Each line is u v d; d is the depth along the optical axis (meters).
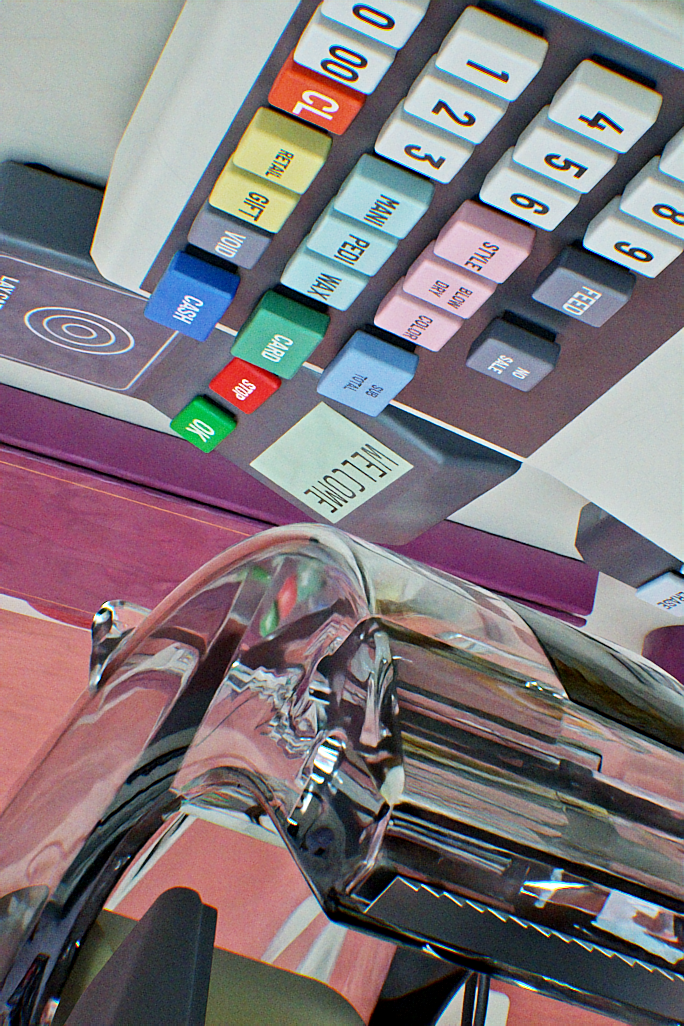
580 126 0.520
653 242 0.555
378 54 0.522
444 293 0.613
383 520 0.825
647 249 0.558
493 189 0.557
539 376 0.638
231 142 0.601
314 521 0.966
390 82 0.551
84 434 0.942
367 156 0.576
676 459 0.675
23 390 0.938
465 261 0.593
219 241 0.628
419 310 0.627
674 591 0.900
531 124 0.535
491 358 0.637
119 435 0.946
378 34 0.513
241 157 0.583
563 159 0.534
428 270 0.604
